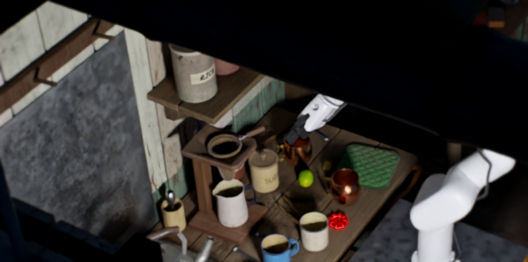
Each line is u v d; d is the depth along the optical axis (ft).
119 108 9.903
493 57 2.703
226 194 10.978
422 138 14.243
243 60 3.079
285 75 3.019
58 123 9.214
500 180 15.135
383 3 2.774
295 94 12.905
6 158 8.783
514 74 2.664
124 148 10.171
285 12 2.952
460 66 2.708
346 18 2.884
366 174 11.414
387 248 10.473
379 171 11.438
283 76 3.028
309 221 10.737
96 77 9.465
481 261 10.268
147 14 3.180
